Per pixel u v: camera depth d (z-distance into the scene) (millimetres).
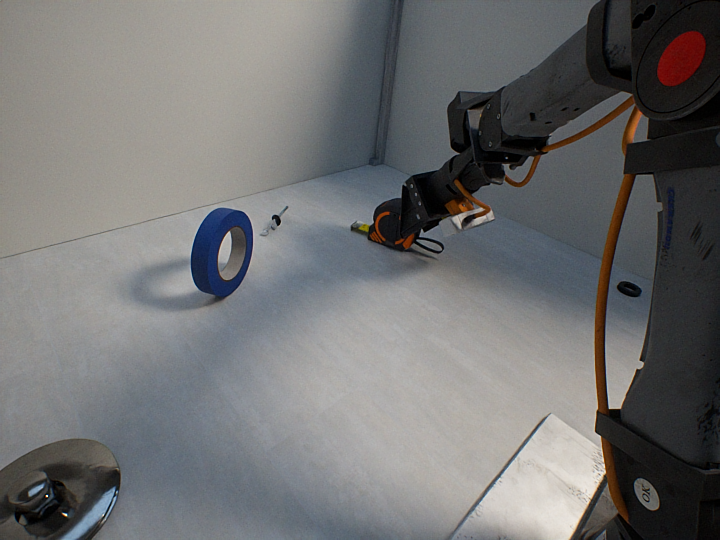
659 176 237
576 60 308
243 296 565
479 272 662
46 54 523
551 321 570
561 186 737
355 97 913
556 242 769
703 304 216
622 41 263
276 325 521
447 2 779
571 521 339
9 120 529
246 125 762
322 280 611
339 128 924
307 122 855
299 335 509
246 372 454
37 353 455
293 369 463
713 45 193
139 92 615
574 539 324
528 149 436
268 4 683
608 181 676
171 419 399
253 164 814
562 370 493
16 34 496
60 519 312
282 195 853
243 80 716
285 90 783
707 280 214
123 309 525
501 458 391
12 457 358
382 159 1053
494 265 683
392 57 905
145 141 654
